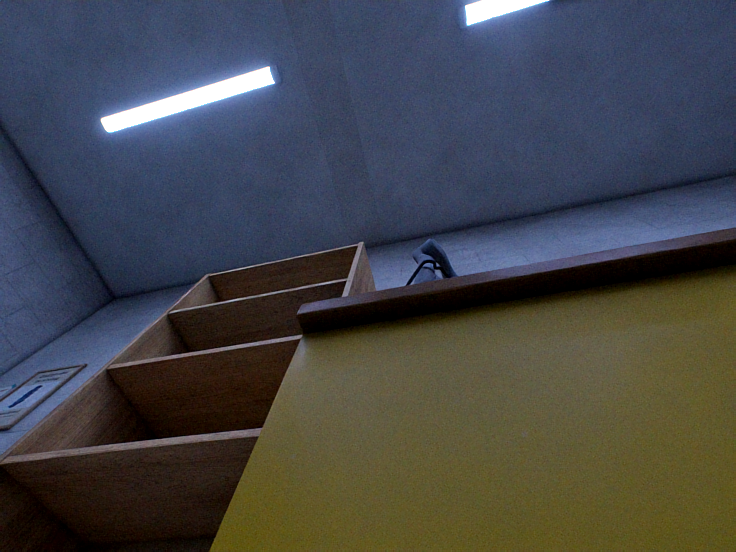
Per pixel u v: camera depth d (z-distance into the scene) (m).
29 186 2.532
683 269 0.510
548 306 0.513
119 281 2.954
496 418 0.366
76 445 1.012
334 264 1.661
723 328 0.399
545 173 2.305
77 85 2.267
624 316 0.455
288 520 0.322
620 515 0.264
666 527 0.252
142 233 2.728
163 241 2.747
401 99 2.166
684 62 1.978
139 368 1.122
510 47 2.002
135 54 2.159
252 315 1.402
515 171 2.313
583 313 0.480
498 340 0.473
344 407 0.432
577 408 0.353
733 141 2.141
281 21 2.025
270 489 0.355
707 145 2.161
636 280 0.517
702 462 0.283
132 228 2.714
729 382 0.339
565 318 0.480
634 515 0.262
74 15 2.090
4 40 2.179
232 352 1.060
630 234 1.863
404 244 2.519
